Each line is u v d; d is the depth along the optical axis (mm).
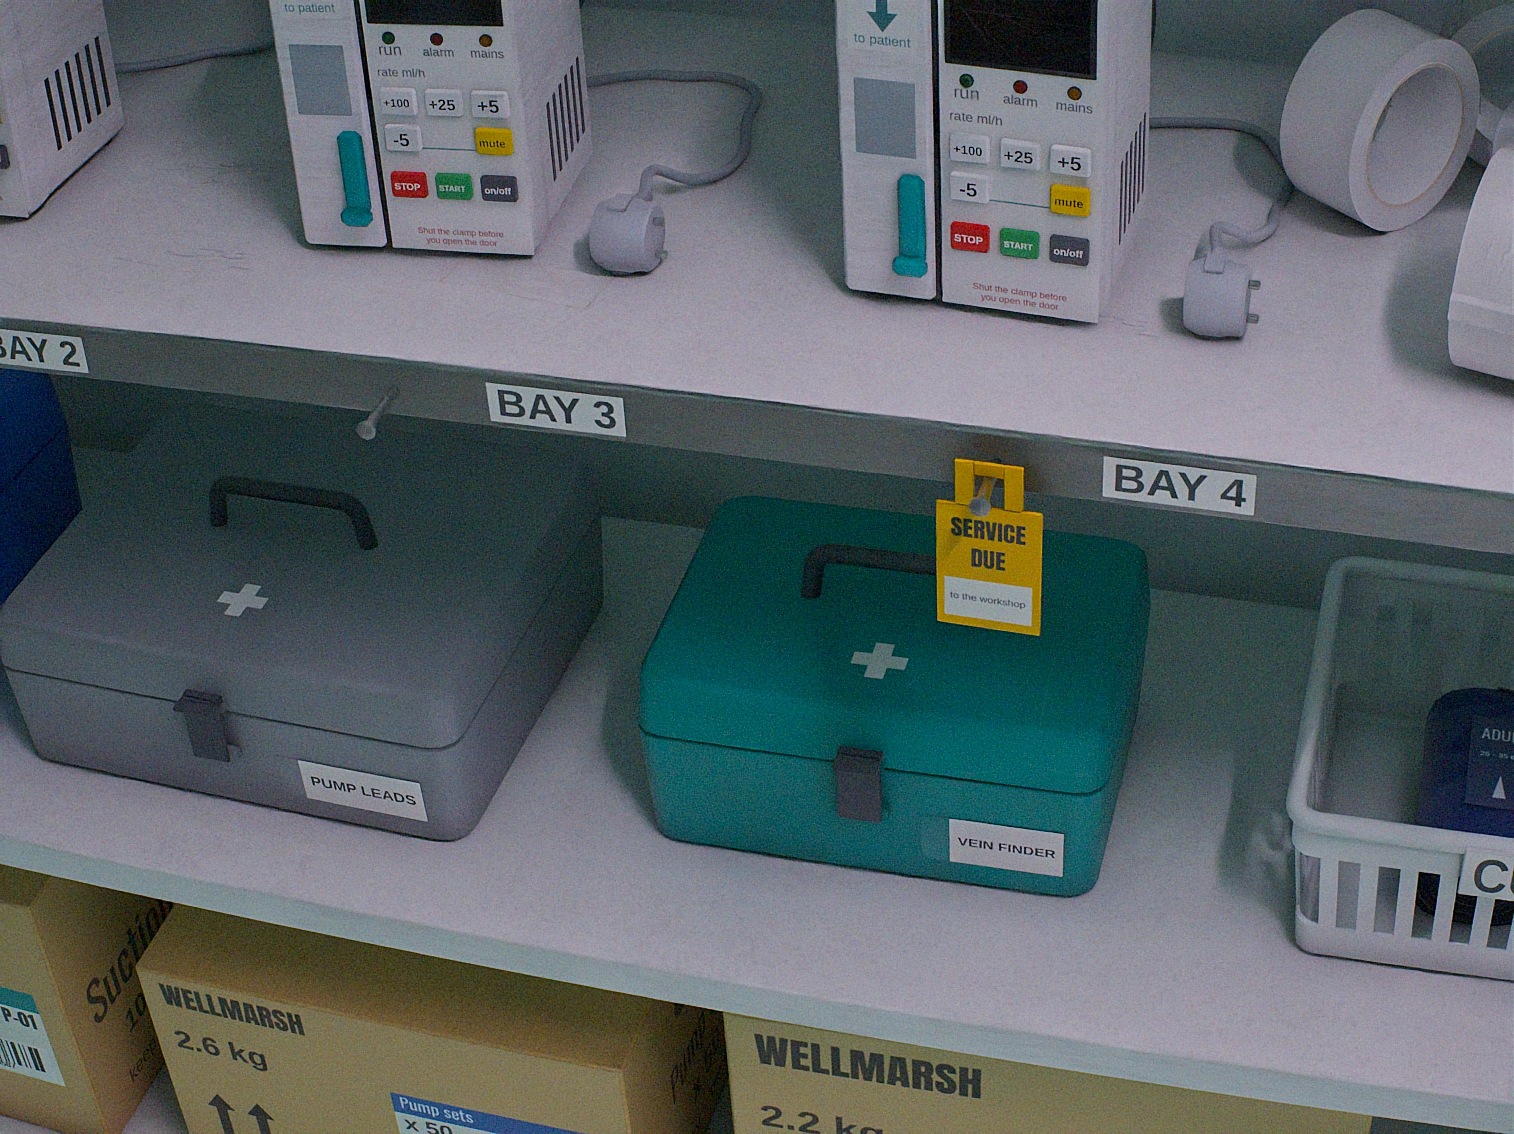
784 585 1491
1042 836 1415
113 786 1566
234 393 1243
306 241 1310
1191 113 1382
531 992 1625
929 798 1420
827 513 1549
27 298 1280
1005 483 1121
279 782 1520
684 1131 1736
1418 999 1363
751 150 1366
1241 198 1299
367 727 1463
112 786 1566
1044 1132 1488
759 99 1407
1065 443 1121
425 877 1488
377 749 1471
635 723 1596
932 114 1154
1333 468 1096
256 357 1225
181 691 1496
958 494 1132
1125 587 1473
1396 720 1550
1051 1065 1376
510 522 1574
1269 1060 1334
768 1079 1524
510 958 1451
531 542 1556
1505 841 1292
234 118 1439
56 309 1268
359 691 1451
